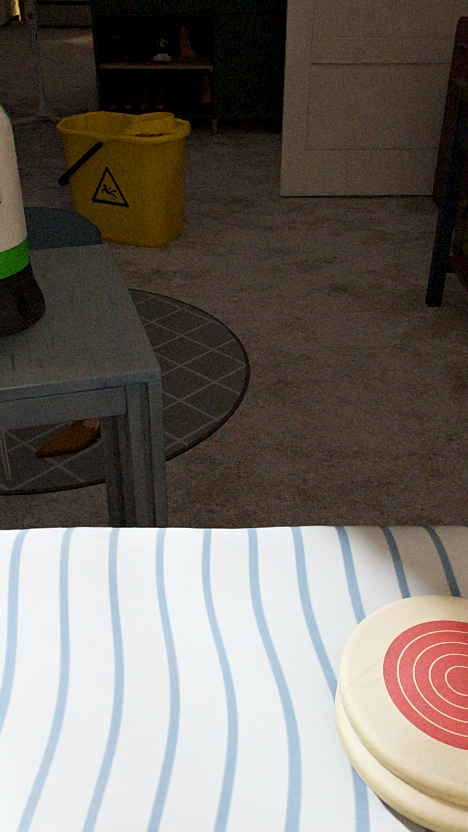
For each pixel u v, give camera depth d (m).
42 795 0.323
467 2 3.375
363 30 3.412
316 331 2.645
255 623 0.398
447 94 3.467
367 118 3.602
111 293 1.054
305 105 3.552
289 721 0.352
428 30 3.424
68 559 0.431
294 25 3.381
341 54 3.449
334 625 0.398
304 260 3.148
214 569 0.428
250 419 2.204
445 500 1.920
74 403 0.888
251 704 0.359
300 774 0.331
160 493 0.982
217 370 2.414
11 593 0.413
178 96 4.996
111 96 4.861
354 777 0.331
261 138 4.658
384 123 3.617
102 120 3.337
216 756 0.338
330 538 0.453
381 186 3.760
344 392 2.326
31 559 0.430
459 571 0.430
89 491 1.935
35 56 4.732
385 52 3.453
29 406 0.875
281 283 2.963
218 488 1.949
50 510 1.875
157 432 0.935
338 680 0.346
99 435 2.122
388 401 2.288
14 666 0.375
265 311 2.766
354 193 3.771
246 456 2.060
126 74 4.976
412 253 3.217
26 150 4.393
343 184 3.746
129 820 0.315
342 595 0.415
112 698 0.361
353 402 2.282
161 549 0.438
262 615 0.403
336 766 0.335
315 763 0.336
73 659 0.379
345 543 0.449
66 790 0.325
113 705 0.358
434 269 2.729
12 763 0.335
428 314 2.758
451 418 2.217
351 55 3.453
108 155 3.079
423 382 2.378
